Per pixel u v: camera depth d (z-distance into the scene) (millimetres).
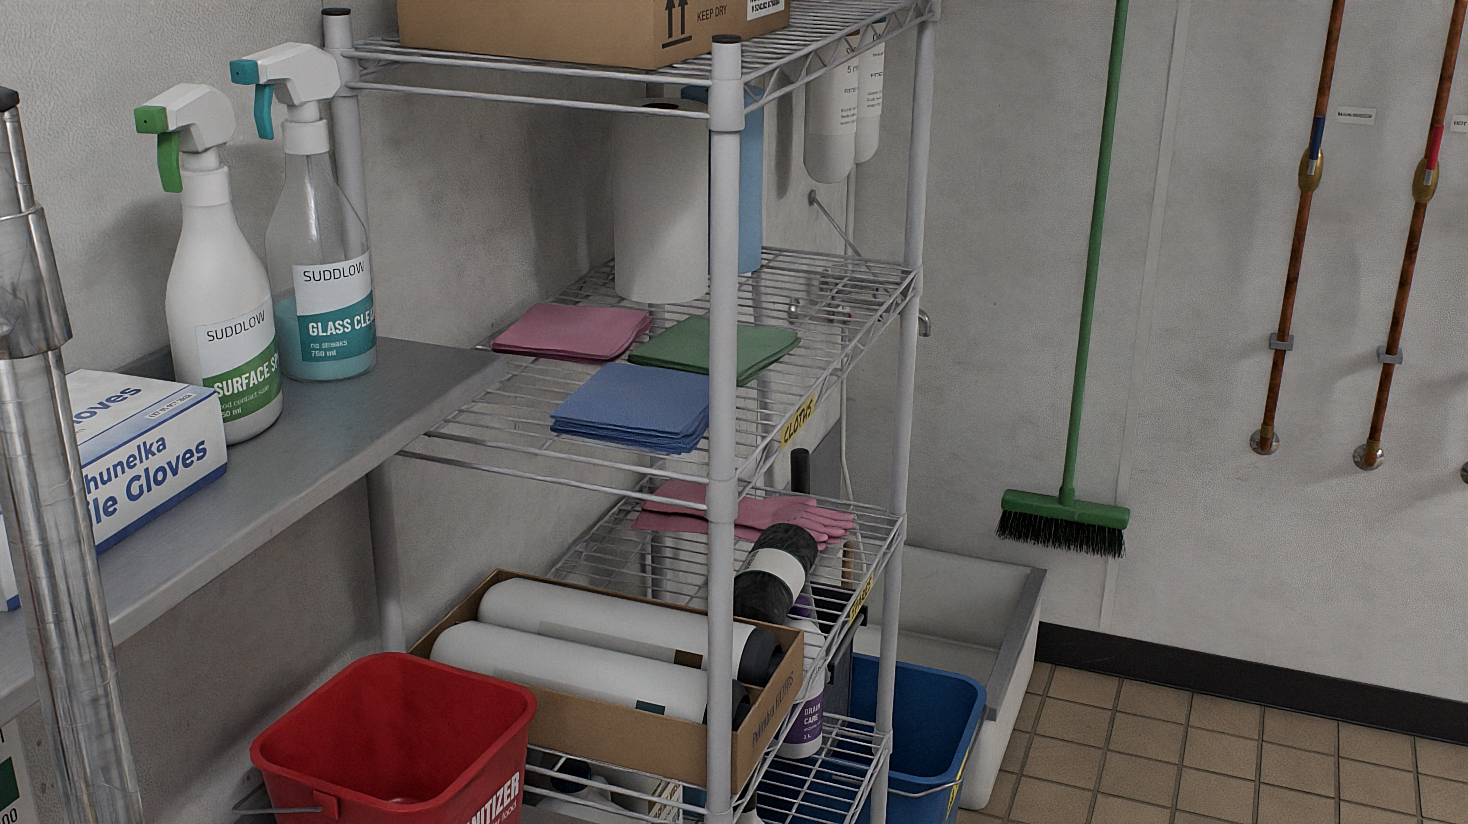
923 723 2723
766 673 1610
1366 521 3018
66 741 478
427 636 1641
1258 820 2872
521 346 1607
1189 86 2831
